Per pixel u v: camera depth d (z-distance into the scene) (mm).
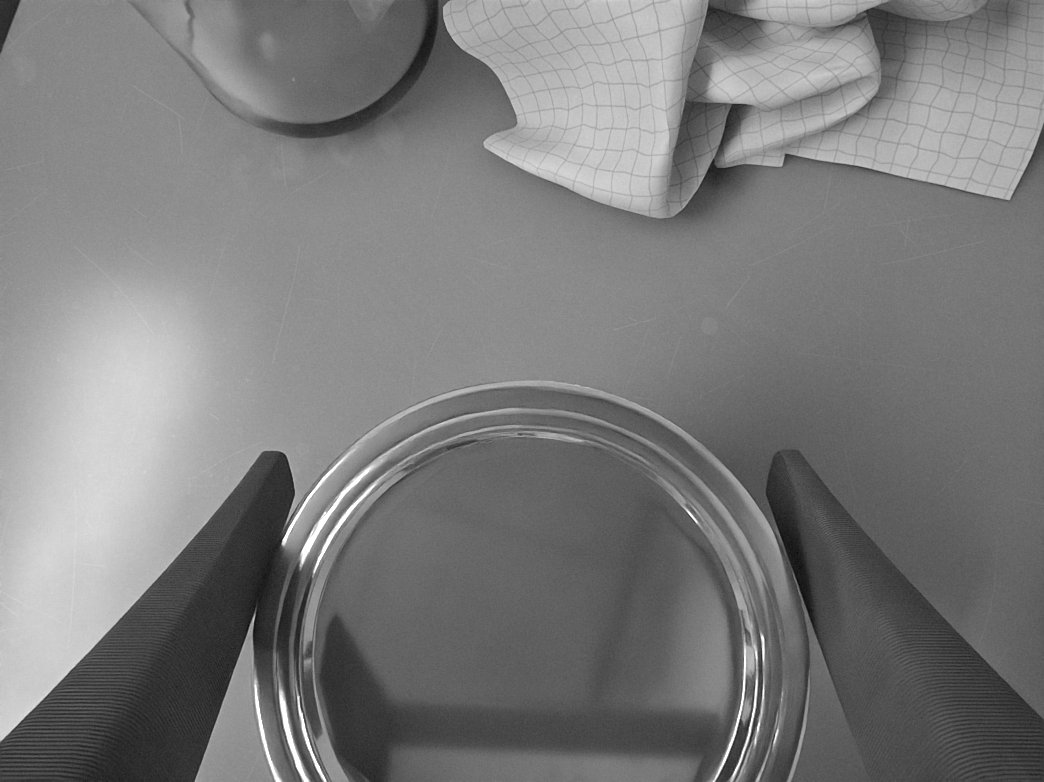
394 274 186
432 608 92
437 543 93
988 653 168
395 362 183
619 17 143
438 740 91
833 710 168
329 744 91
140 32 197
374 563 93
